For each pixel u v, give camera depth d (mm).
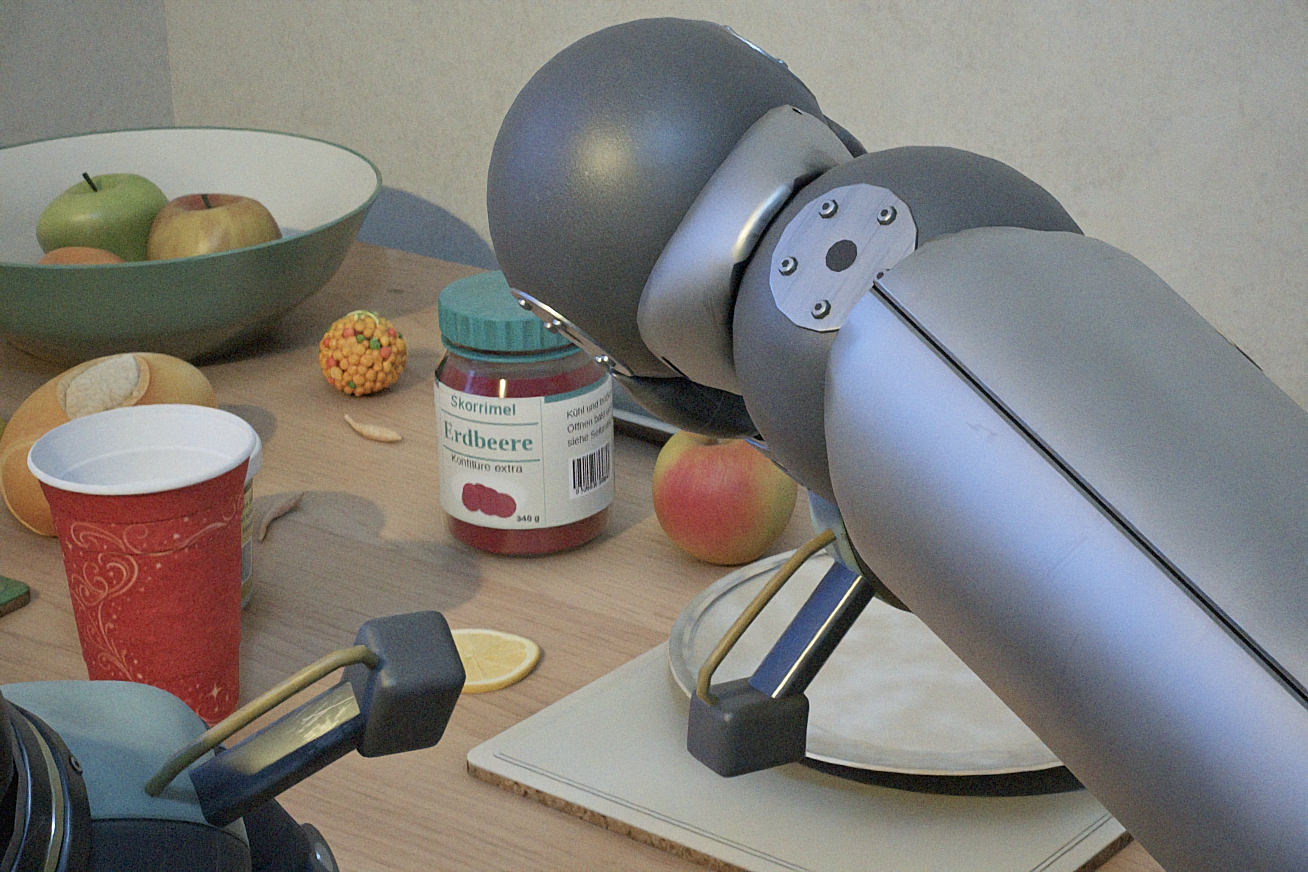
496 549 1175
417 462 1285
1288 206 1282
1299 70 1260
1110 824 948
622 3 1483
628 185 575
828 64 1414
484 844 957
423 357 1418
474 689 1063
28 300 1344
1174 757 447
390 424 1331
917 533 503
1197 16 1283
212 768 552
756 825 951
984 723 1007
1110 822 949
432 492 1251
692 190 574
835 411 522
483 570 1170
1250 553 452
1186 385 485
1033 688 480
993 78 1358
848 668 1051
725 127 578
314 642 1109
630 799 970
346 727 547
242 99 1679
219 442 1039
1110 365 490
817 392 533
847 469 520
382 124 1614
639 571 1165
